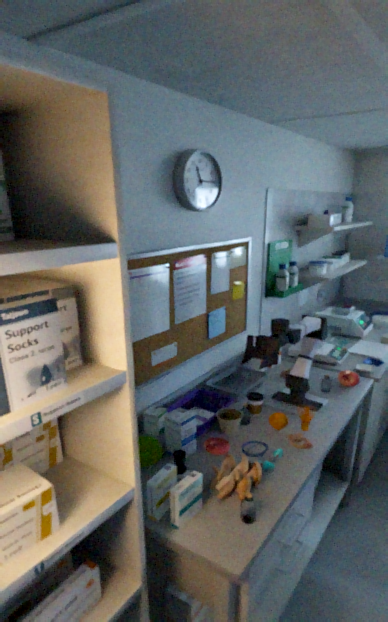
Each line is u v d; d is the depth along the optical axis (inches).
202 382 70.97
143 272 53.37
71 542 28.26
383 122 73.61
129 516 34.73
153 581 62.23
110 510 31.09
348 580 69.46
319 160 97.54
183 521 41.69
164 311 58.68
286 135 80.63
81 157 25.81
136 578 37.05
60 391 26.38
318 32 34.59
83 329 30.77
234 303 75.64
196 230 62.04
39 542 27.73
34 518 26.94
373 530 80.02
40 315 24.13
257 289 83.51
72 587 32.35
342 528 80.58
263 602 58.81
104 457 34.21
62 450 37.65
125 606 35.47
